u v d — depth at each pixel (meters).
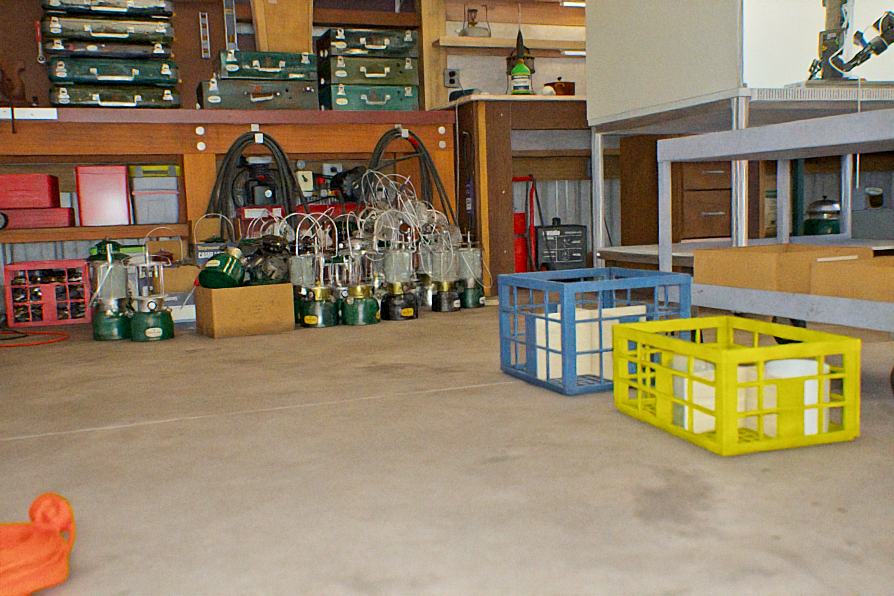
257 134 4.034
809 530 1.221
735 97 3.271
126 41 3.974
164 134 3.998
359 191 4.495
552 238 4.837
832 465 1.506
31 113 3.778
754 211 4.987
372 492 1.441
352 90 4.366
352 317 3.515
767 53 4.581
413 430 1.830
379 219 3.831
